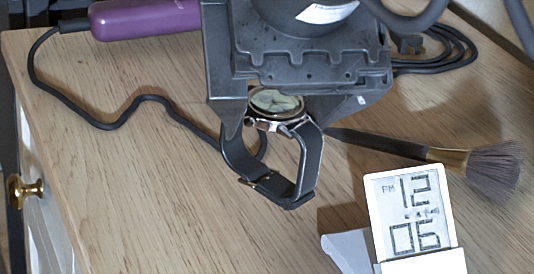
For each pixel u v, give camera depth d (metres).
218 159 0.889
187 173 0.866
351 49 0.541
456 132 0.952
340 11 0.510
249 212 0.817
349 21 0.545
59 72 1.029
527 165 0.903
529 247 0.790
